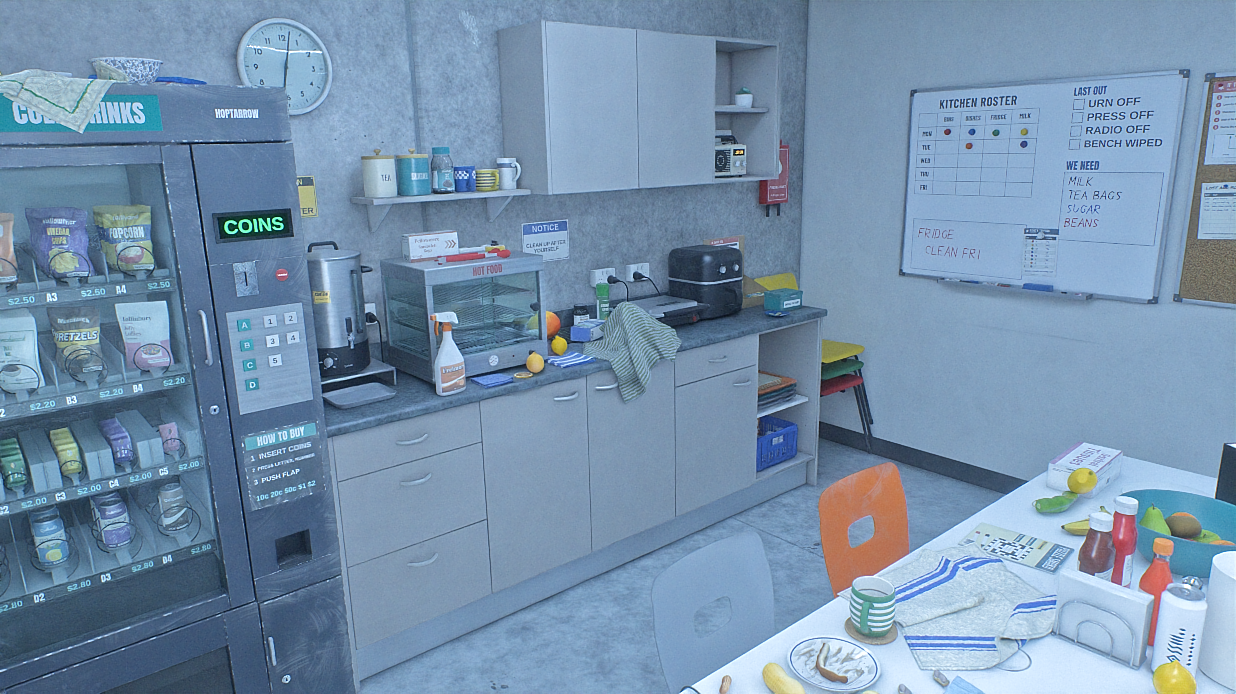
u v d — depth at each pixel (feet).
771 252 14.503
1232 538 5.939
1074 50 10.964
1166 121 10.264
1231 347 10.178
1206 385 10.454
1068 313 11.600
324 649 7.356
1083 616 4.985
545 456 9.552
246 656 6.903
